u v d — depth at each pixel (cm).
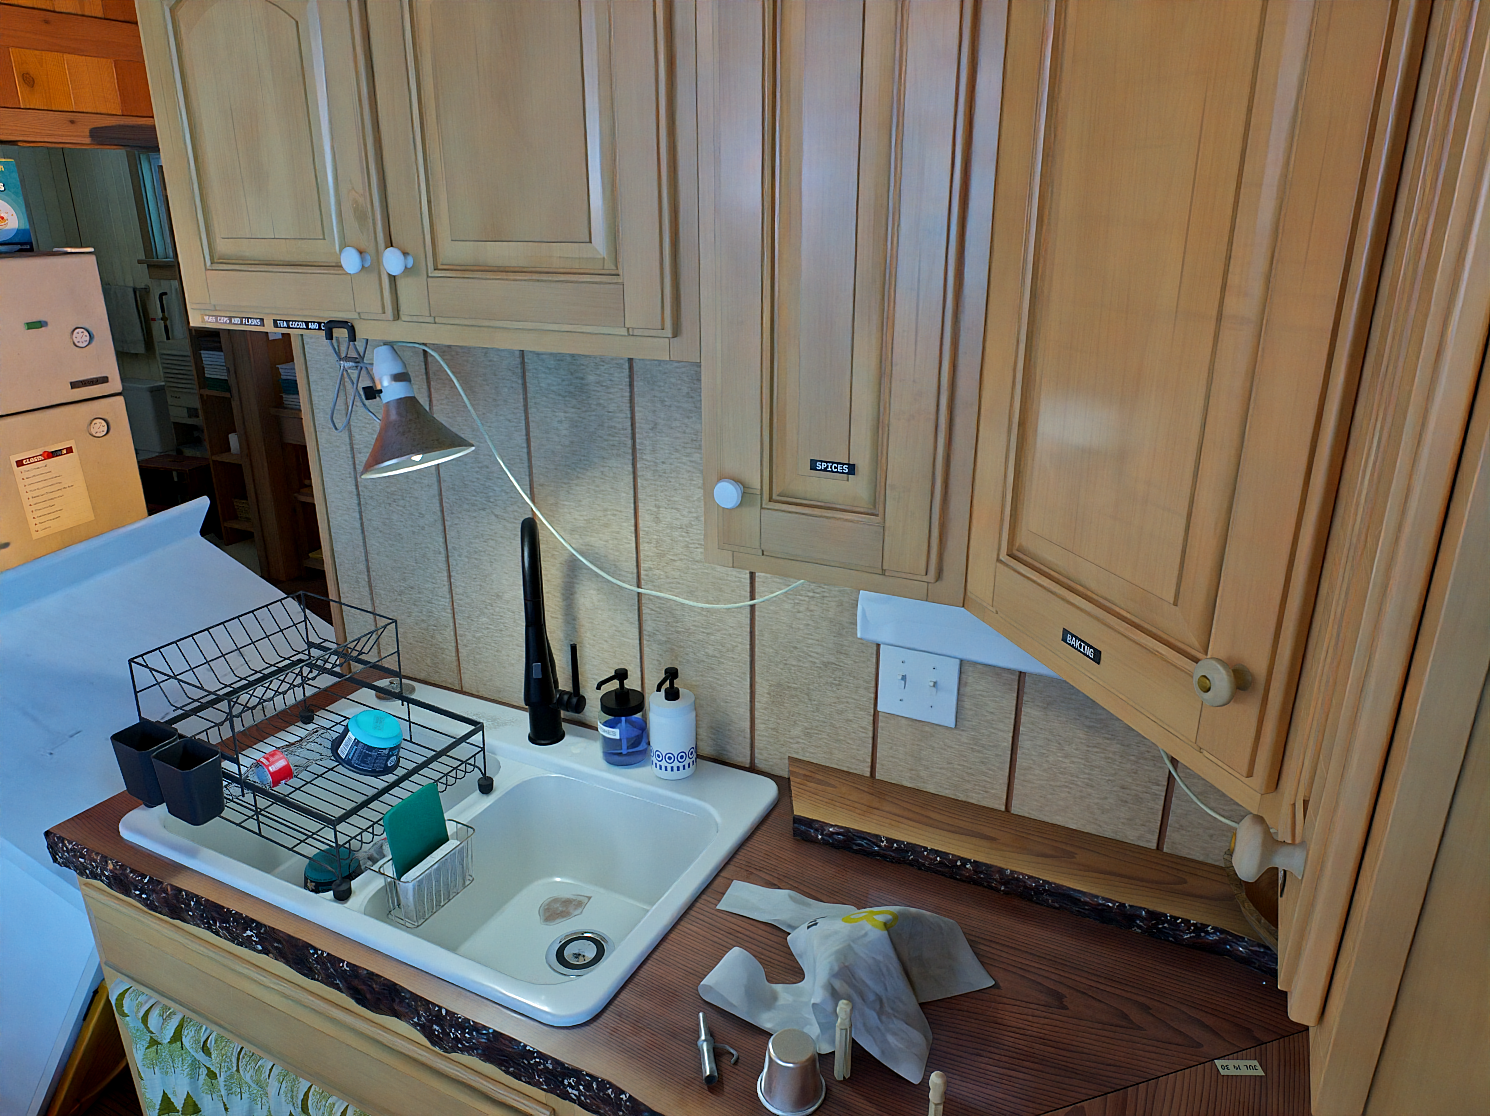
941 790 145.5
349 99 116.4
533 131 106.6
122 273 585.2
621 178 103.3
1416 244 45.4
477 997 113.6
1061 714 133.5
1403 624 39.6
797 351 100.7
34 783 166.1
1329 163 54.5
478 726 150.5
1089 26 72.1
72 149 572.7
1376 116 52.0
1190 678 69.2
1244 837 46.6
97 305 328.1
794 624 148.5
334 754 149.0
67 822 145.8
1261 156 59.5
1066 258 77.5
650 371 146.8
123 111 400.2
